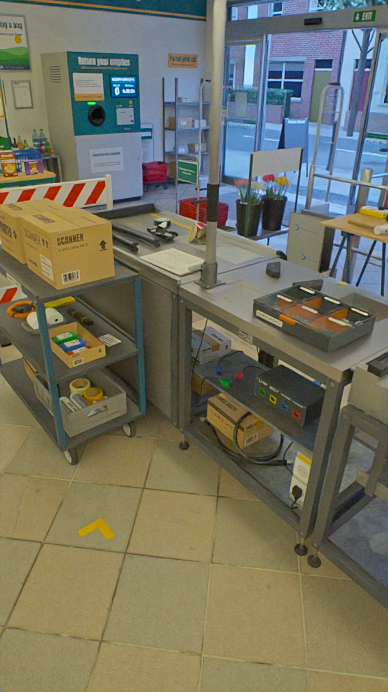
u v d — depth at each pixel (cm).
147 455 226.5
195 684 140.2
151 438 237.6
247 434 207.5
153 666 144.5
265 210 395.1
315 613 159.9
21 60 593.1
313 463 157.8
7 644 149.2
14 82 598.5
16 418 249.2
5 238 210.4
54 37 606.2
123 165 649.1
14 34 576.4
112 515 195.1
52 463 220.7
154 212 294.2
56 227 172.6
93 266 182.6
